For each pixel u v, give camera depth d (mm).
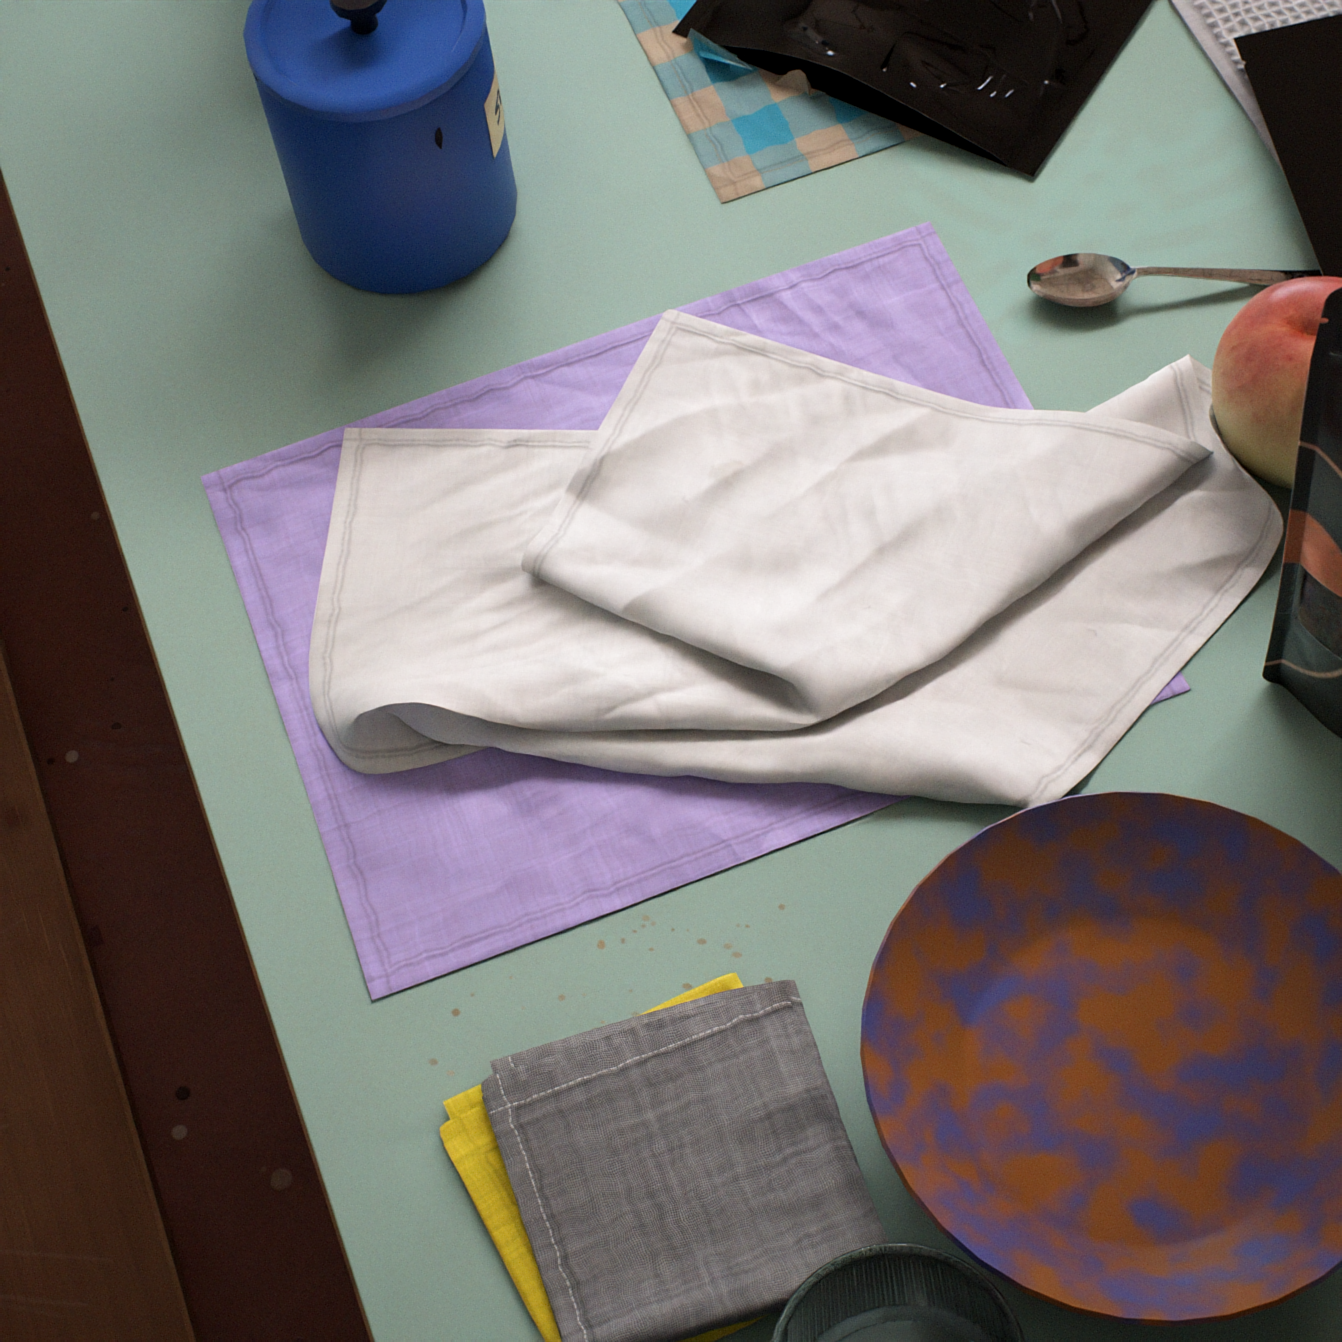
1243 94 1164
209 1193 1724
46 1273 1238
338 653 1048
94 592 1973
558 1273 906
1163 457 1053
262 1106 1753
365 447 1100
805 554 1045
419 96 1040
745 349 1112
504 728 1016
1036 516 1040
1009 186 1151
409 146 1060
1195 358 1096
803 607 1029
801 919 977
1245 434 1023
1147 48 1186
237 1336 1673
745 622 1020
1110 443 1055
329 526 1080
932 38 1178
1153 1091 929
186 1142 1743
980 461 1063
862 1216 906
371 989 973
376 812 1011
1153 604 1034
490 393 1111
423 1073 956
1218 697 1013
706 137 1176
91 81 1221
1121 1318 853
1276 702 1010
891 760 990
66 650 1949
